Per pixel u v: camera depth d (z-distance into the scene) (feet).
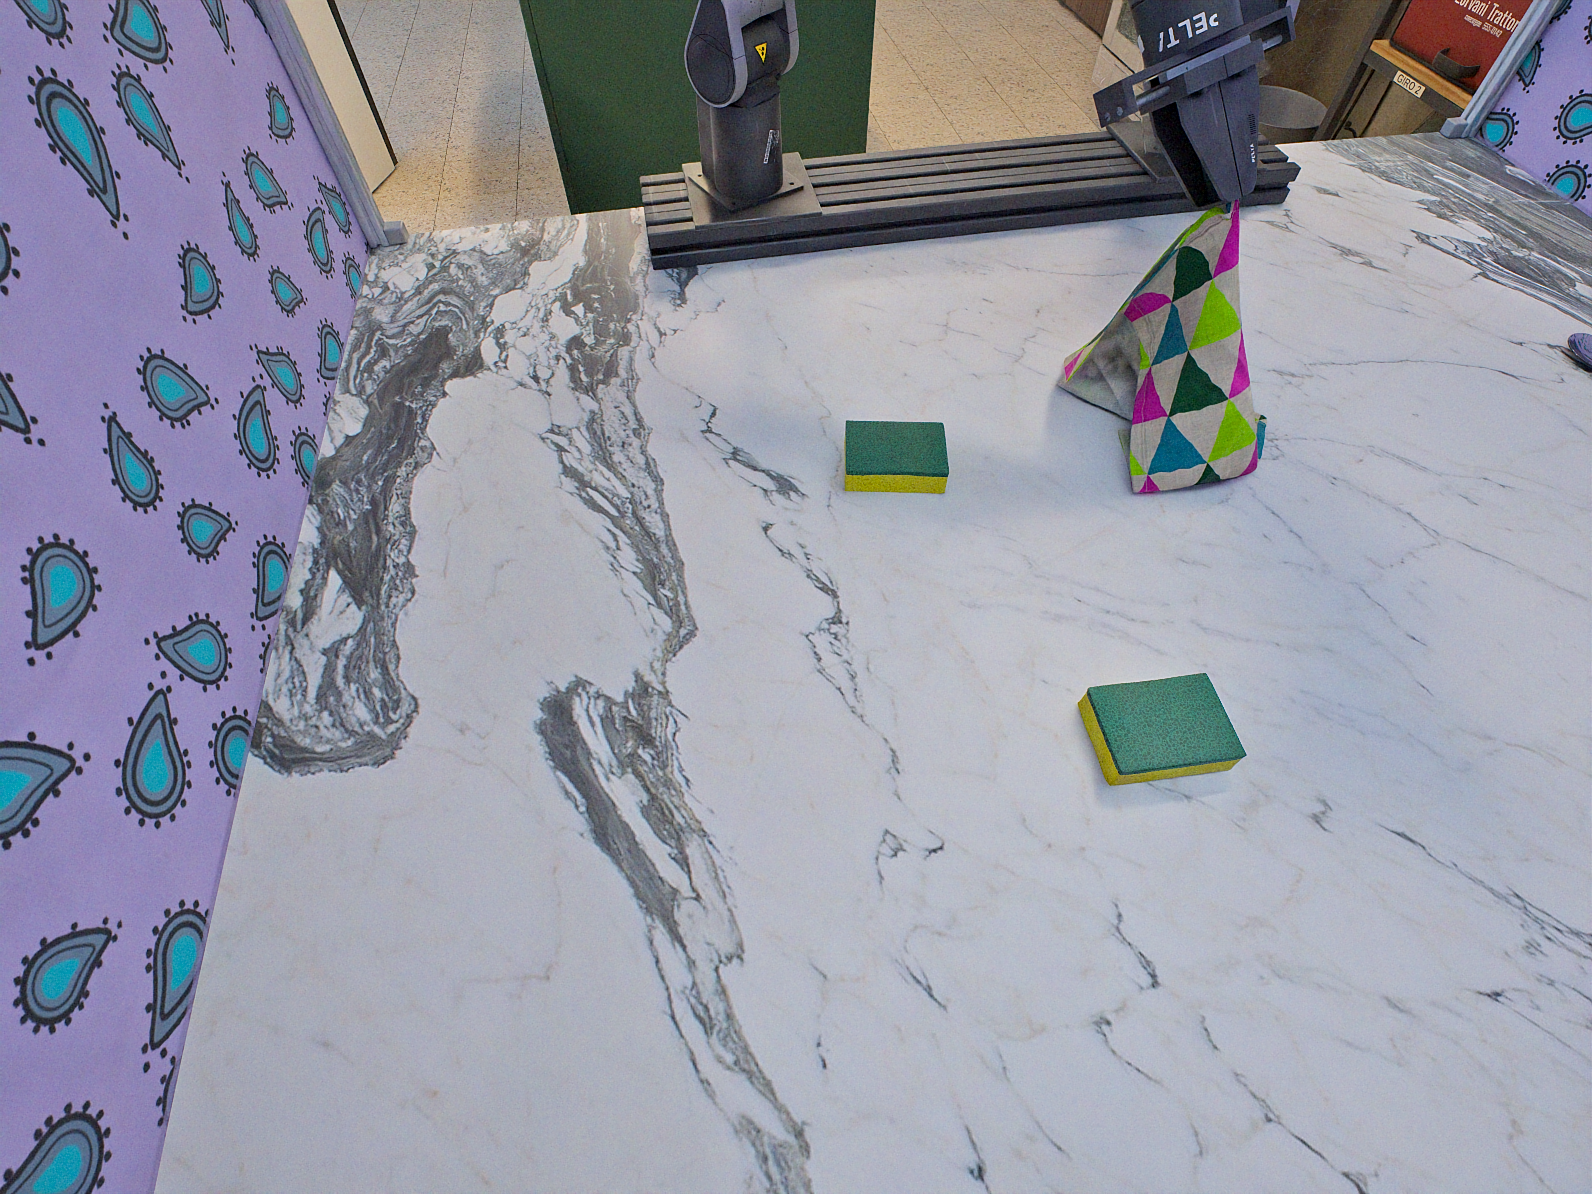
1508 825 1.454
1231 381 1.785
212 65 1.816
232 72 1.905
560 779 1.540
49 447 1.190
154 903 1.260
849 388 2.208
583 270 2.574
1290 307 2.412
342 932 1.375
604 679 1.670
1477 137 3.075
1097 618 1.744
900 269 2.551
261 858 1.453
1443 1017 1.268
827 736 1.586
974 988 1.311
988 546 1.868
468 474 2.032
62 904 1.087
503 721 1.615
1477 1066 1.225
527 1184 1.160
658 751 1.572
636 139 4.794
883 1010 1.294
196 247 1.657
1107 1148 1.176
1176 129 1.599
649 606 1.780
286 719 1.624
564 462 2.053
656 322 2.401
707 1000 1.307
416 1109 1.218
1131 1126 1.192
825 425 2.120
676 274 2.551
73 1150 1.032
